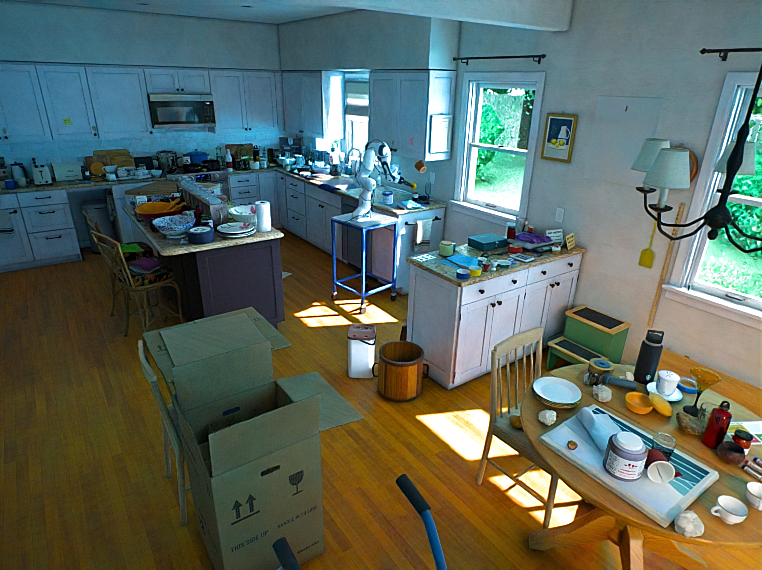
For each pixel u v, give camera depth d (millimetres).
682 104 3048
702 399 2223
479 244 3684
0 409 3237
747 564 2301
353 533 2410
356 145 6378
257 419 1774
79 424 3115
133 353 3926
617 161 3462
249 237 3823
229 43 6196
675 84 3056
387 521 2481
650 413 2119
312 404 1910
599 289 3794
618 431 1965
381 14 4697
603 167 3557
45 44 5168
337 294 5097
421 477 2762
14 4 4927
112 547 2310
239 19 6064
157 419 3178
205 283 3748
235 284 3903
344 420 2124
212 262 3732
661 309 3430
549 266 3636
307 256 6171
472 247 3760
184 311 4490
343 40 5309
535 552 2335
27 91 5233
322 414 2145
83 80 5476
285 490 2024
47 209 5431
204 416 2205
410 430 3132
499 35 4051
